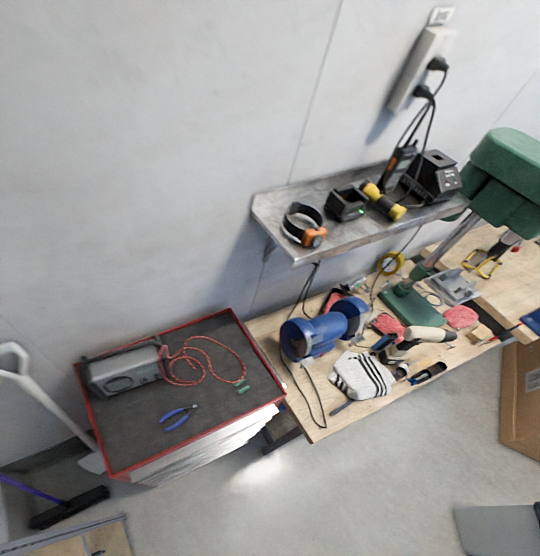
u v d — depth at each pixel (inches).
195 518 64.18
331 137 26.63
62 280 26.72
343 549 62.91
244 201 28.42
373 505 67.39
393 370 43.82
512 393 79.53
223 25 16.74
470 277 53.12
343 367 44.02
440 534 65.30
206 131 21.27
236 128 22.07
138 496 65.63
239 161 24.52
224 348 39.26
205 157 22.90
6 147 17.02
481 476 71.86
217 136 21.94
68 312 30.47
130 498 65.35
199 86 18.73
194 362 38.00
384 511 66.92
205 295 39.14
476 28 23.92
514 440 72.55
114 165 20.44
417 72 23.28
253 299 46.09
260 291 44.92
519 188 31.58
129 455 32.06
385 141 30.04
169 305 37.41
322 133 25.84
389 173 29.79
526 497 70.08
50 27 13.99
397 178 30.56
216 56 17.81
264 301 48.37
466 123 33.30
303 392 43.11
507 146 31.18
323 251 27.26
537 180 30.17
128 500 65.14
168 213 25.72
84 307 30.90
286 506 66.30
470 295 42.18
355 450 73.22
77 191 20.80
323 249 27.20
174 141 20.87
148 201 23.90
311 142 26.12
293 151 26.08
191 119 20.15
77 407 50.70
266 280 42.93
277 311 50.09
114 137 19.01
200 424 34.14
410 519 66.42
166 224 26.61
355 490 68.73
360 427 76.15
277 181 28.15
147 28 15.48
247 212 29.82
